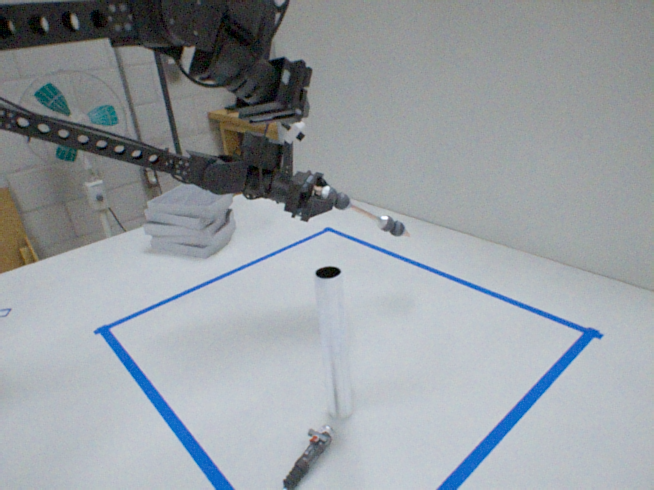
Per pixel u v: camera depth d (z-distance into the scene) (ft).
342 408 2.367
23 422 2.544
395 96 4.280
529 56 3.279
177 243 4.264
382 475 2.088
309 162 5.583
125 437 2.395
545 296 3.237
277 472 2.142
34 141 6.628
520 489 1.980
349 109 4.778
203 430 2.397
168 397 2.630
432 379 2.600
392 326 3.061
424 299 3.315
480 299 3.263
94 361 2.970
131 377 2.805
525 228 3.756
